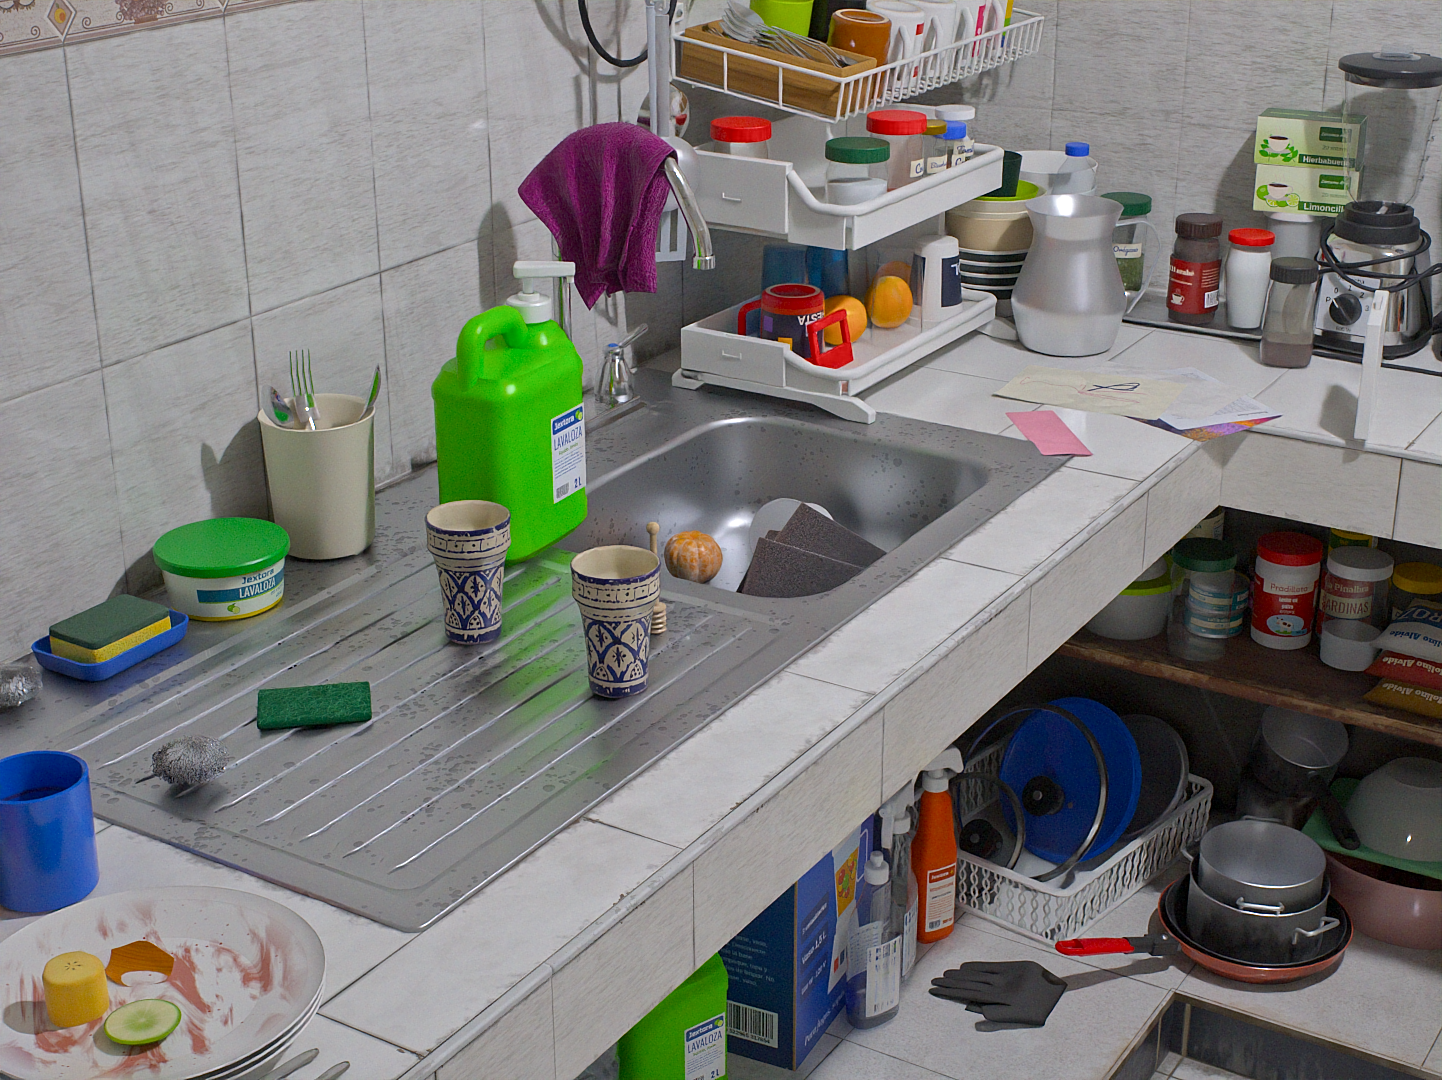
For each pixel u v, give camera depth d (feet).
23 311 6.332
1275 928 9.496
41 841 5.125
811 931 8.922
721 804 5.693
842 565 7.849
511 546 7.106
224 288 7.019
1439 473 8.145
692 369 8.841
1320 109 9.688
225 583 6.689
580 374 7.258
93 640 6.348
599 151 7.752
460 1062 4.743
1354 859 10.604
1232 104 9.897
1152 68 10.045
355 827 5.582
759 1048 9.066
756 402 8.727
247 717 6.142
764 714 6.177
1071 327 9.206
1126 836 10.654
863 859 9.371
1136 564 7.954
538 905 5.234
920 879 9.782
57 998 4.611
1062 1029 9.300
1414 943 9.910
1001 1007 9.285
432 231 7.869
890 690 6.312
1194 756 11.119
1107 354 9.354
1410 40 9.382
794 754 5.951
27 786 5.330
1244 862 10.021
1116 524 7.682
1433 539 8.242
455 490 7.112
